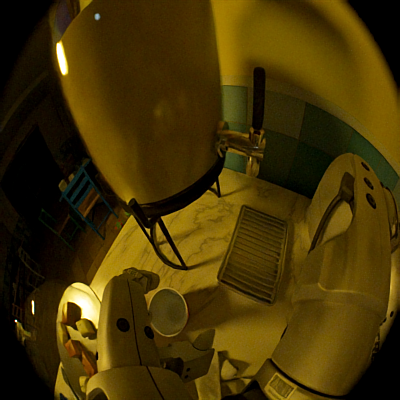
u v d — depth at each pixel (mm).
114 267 277
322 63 99
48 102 1483
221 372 124
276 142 289
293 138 253
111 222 1603
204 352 70
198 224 318
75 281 1084
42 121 1510
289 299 180
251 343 154
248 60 196
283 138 270
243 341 160
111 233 1492
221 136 119
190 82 75
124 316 53
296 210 286
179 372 53
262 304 192
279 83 191
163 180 111
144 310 69
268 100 234
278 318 167
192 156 111
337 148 178
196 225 317
